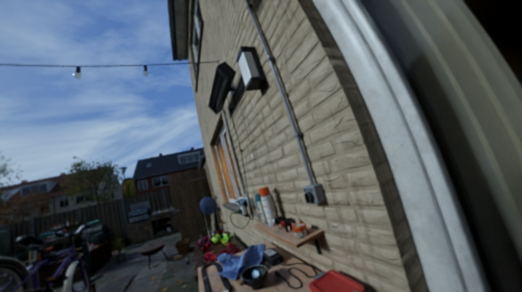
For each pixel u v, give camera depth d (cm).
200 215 472.7
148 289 234.2
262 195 100.6
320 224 71.2
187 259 328.2
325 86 56.8
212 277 91.2
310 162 72.0
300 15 59.4
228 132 175.2
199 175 509.2
